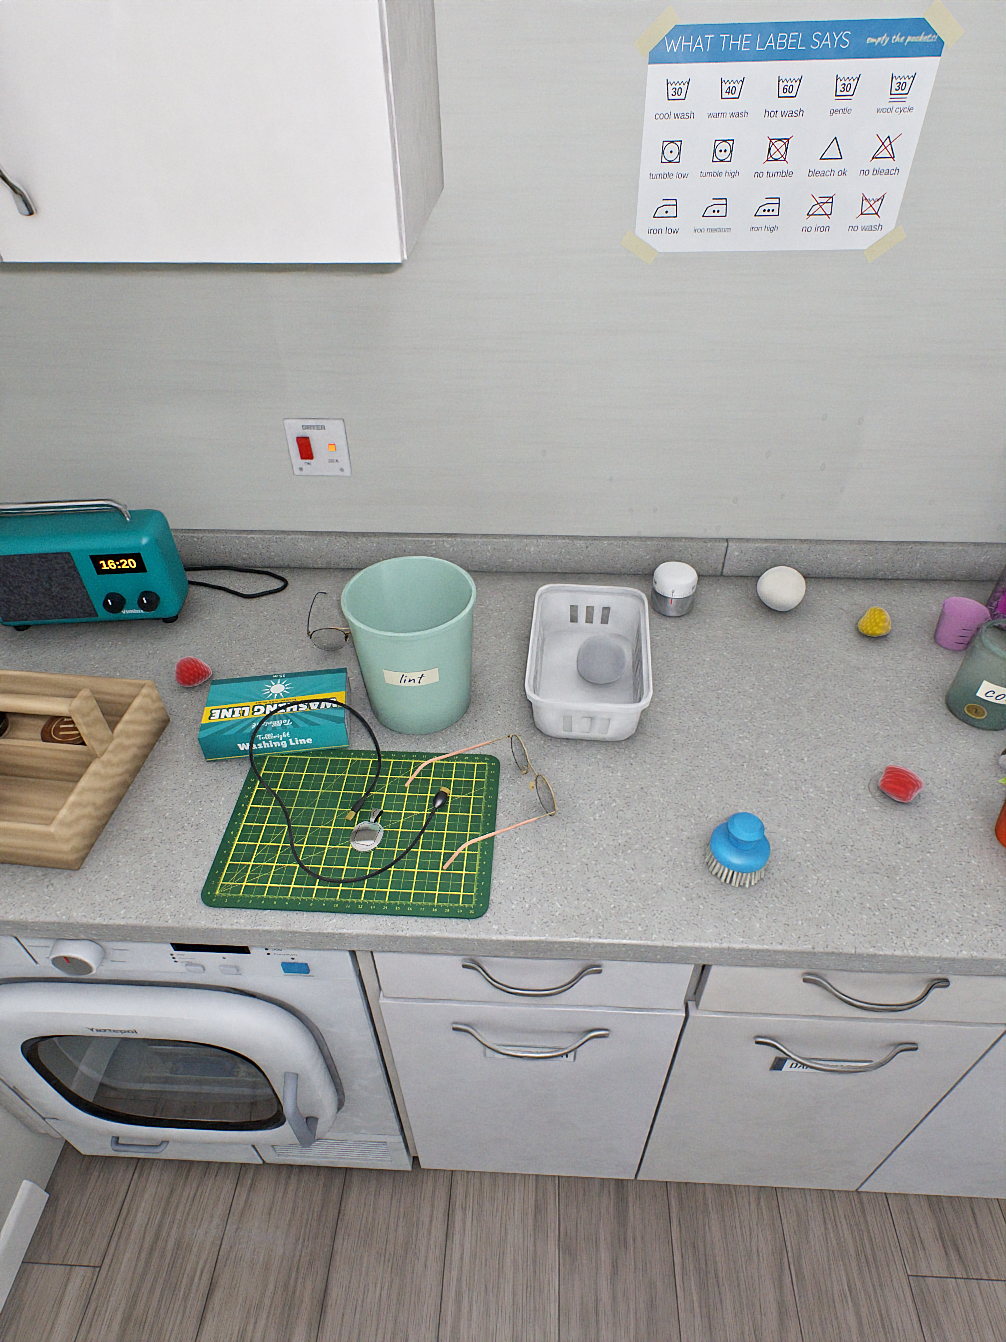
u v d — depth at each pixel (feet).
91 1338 4.115
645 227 3.058
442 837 2.832
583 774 3.061
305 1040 3.305
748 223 3.029
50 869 2.761
